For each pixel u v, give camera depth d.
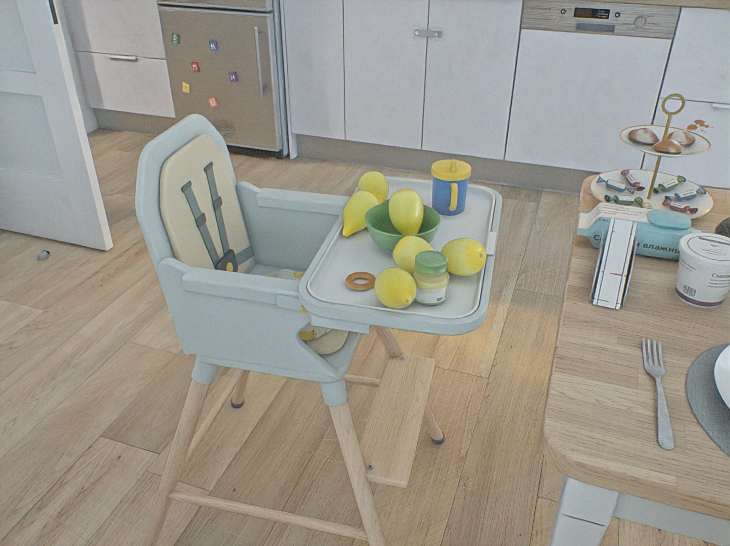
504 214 2.878
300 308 1.025
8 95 2.363
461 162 1.211
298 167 3.333
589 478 0.712
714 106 2.600
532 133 2.922
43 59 2.203
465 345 2.085
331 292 0.999
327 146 3.375
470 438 1.744
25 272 2.463
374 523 1.224
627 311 0.953
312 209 1.319
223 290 1.054
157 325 2.176
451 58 2.876
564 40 2.682
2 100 2.385
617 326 0.922
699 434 0.746
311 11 2.984
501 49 2.785
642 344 0.878
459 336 2.125
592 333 0.908
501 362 2.013
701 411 0.772
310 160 3.413
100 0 3.332
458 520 1.524
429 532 1.497
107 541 1.477
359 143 3.304
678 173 2.795
